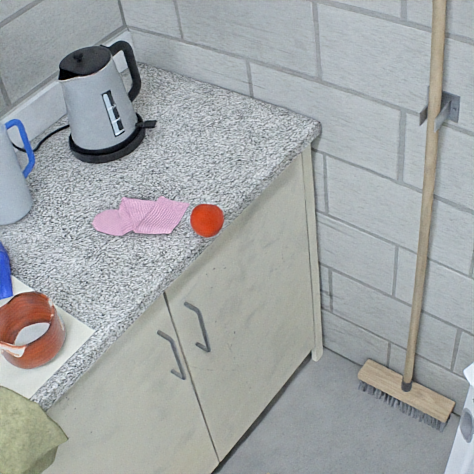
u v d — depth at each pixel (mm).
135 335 1309
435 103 1240
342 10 1306
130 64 1551
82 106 1449
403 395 1940
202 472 1796
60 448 1243
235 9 1486
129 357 1319
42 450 1135
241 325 1649
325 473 1901
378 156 1507
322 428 2003
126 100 1508
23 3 1479
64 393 1195
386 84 1359
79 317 1235
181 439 1624
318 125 1542
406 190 1520
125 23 1767
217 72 1667
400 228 1613
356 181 1607
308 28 1393
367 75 1376
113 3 1702
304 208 1686
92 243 1362
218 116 1600
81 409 1253
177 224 1369
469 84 1228
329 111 1514
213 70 1671
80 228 1397
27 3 1488
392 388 1962
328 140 1577
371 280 1816
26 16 1501
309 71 1473
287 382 2131
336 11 1317
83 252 1348
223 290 1516
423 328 1805
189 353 1500
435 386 1942
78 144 1533
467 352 1746
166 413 1518
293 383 2125
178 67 1749
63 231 1397
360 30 1311
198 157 1505
